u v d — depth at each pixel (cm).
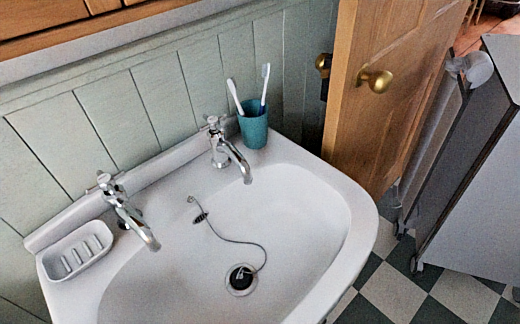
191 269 61.9
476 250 104.1
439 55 104.5
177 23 53.5
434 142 91.4
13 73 40.9
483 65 77.5
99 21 31.1
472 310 113.4
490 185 84.1
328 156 74.7
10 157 44.5
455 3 89.2
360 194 57.2
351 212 54.4
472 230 98.3
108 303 47.4
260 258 63.6
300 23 74.0
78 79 45.1
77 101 47.2
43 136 46.2
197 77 60.7
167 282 59.2
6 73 40.4
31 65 41.9
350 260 47.6
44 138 46.5
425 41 85.1
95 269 49.2
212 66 61.9
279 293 57.7
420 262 121.2
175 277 60.3
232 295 58.3
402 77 85.2
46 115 45.1
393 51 70.6
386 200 153.7
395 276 124.8
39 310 62.3
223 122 69.3
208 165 65.8
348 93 62.9
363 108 73.8
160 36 50.2
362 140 88.1
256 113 68.7
